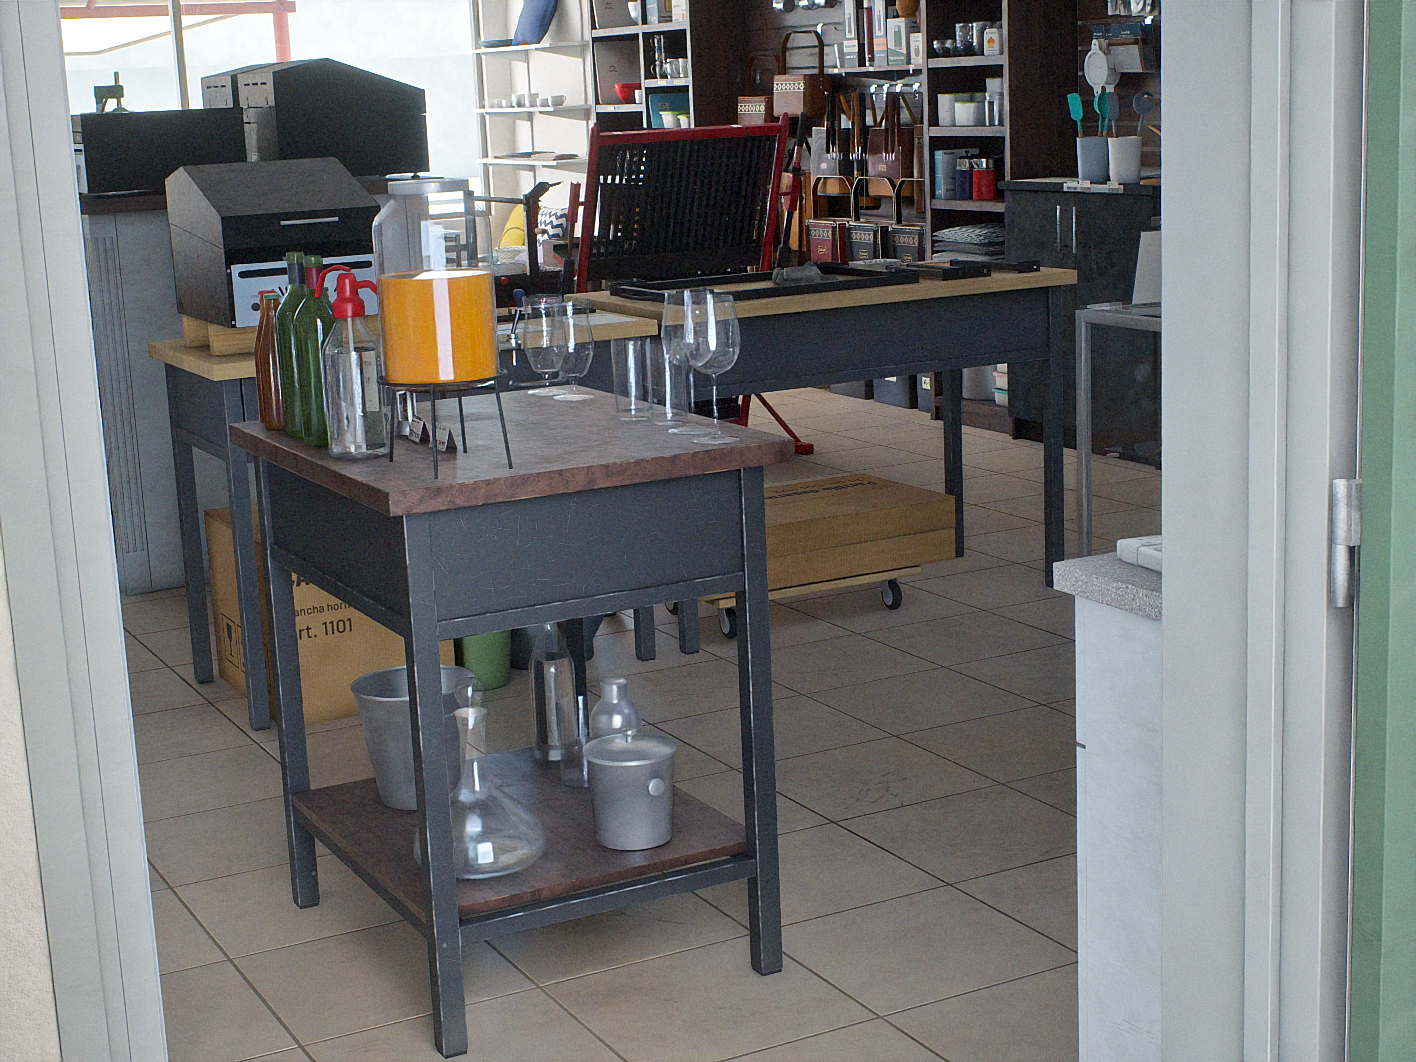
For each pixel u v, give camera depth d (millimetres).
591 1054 3236
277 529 3698
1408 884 1696
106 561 1243
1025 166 8268
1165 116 1790
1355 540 1668
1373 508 1648
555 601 3214
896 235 9069
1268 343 1700
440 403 3856
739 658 3405
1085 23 8226
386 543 3188
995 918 3684
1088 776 2344
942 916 3703
